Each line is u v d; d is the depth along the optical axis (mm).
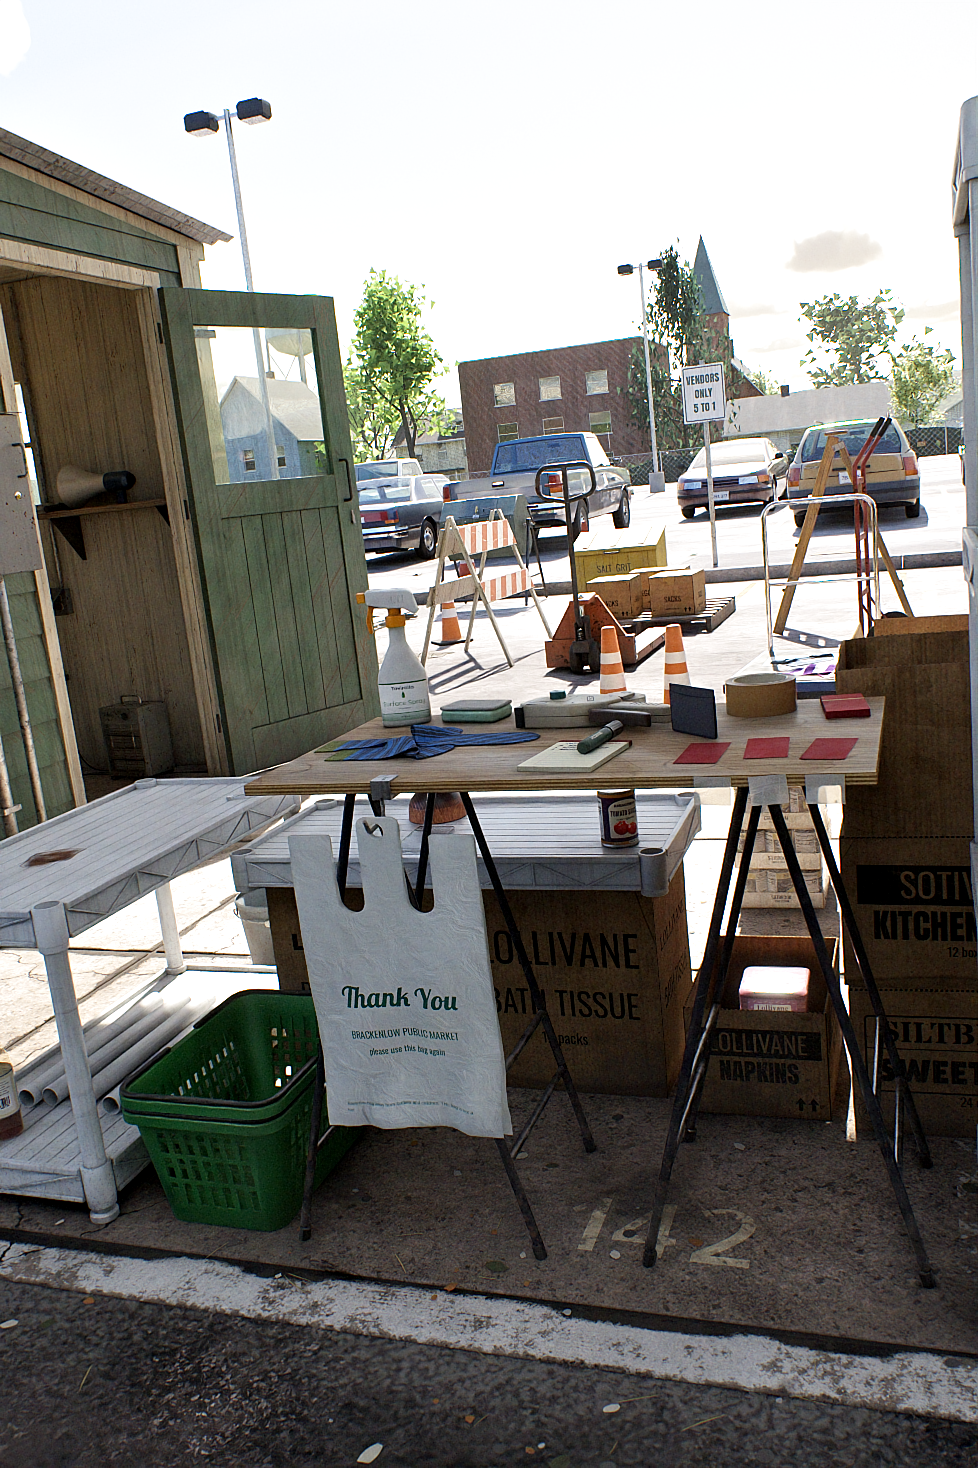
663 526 11400
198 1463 1463
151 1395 1587
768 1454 1385
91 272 4494
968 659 2120
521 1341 1617
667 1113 2152
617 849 2143
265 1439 1491
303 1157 1965
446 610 9129
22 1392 1617
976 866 1640
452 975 1622
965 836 1868
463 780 1589
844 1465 1359
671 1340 1588
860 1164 1934
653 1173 1972
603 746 1665
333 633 5601
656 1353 1568
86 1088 1956
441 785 1599
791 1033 2052
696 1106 2035
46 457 5543
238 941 3257
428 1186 2004
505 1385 1539
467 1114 1659
